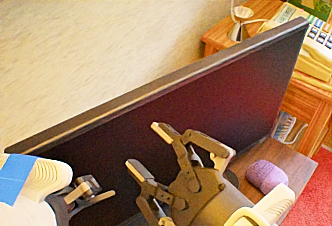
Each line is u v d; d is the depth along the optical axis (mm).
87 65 698
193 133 418
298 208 1430
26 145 443
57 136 455
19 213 297
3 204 295
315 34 914
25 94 605
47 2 546
